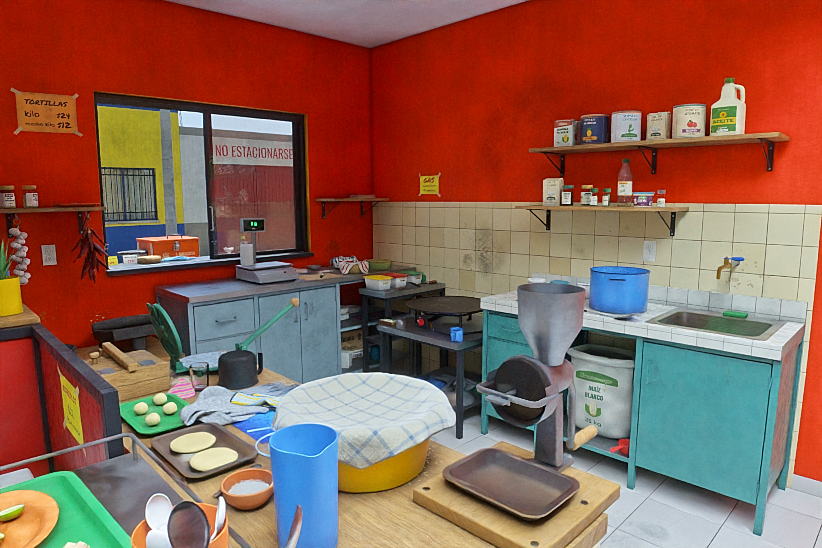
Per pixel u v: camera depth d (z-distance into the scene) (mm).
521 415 1003
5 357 1527
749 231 2618
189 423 1351
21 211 2655
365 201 4592
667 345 2450
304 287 3599
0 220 2800
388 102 4379
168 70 3346
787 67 2427
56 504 801
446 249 4085
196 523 544
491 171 3716
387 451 1009
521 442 3178
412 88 4170
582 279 3274
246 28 3684
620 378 2777
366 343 3948
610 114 3070
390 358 3776
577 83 3195
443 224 4081
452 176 3973
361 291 3865
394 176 4416
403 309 4497
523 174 3534
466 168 3871
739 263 2665
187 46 3414
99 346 3099
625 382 2771
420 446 1109
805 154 2415
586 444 2792
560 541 875
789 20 2397
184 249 4981
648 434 2541
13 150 2810
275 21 3744
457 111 3875
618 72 3009
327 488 857
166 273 3466
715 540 2208
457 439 3228
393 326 3577
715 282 2757
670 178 2869
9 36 2739
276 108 3913
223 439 1300
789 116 2444
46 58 2872
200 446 1240
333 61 4223
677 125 2657
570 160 3282
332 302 3775
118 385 1546
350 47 4325
